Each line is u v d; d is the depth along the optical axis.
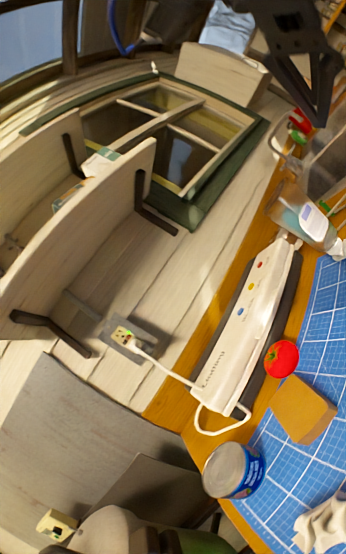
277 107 1.257
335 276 0.265
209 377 0.301
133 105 0.849
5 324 0.254
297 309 0.325
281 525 0.057
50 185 0.501
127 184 0.419
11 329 0.278
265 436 0.188
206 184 0.651
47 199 0.522
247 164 0.779
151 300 0.499
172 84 1.033
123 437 0.351
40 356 0.372
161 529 0.125
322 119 0.100
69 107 0.676
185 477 0.289
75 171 0.544
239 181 0.721
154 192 0.590
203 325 0.478
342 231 0.300
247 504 0.109
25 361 0.365
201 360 0.388
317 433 0.123
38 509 0.164
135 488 0.255
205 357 0.380
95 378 0.404
